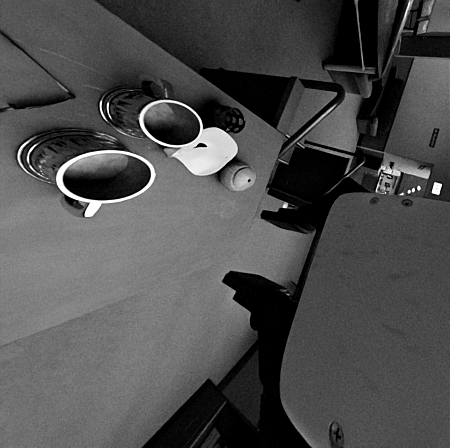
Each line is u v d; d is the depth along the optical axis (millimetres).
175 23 783
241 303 99
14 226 241
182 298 1561
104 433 1290
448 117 4470
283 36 1376
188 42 845
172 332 1570
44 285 280
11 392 842
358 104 3972
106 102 277
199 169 448
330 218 96
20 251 251
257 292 91
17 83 215
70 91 250
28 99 224
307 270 4705
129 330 1240
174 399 1832
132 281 390
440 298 53
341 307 64
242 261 2204
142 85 298
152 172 281
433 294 54
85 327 1020
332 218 95
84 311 332
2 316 253
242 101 781
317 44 1827
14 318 263
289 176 2215
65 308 308
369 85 2292
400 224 74
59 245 282
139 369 1391
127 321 1212
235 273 109
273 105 722
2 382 810
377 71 1813
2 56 203
